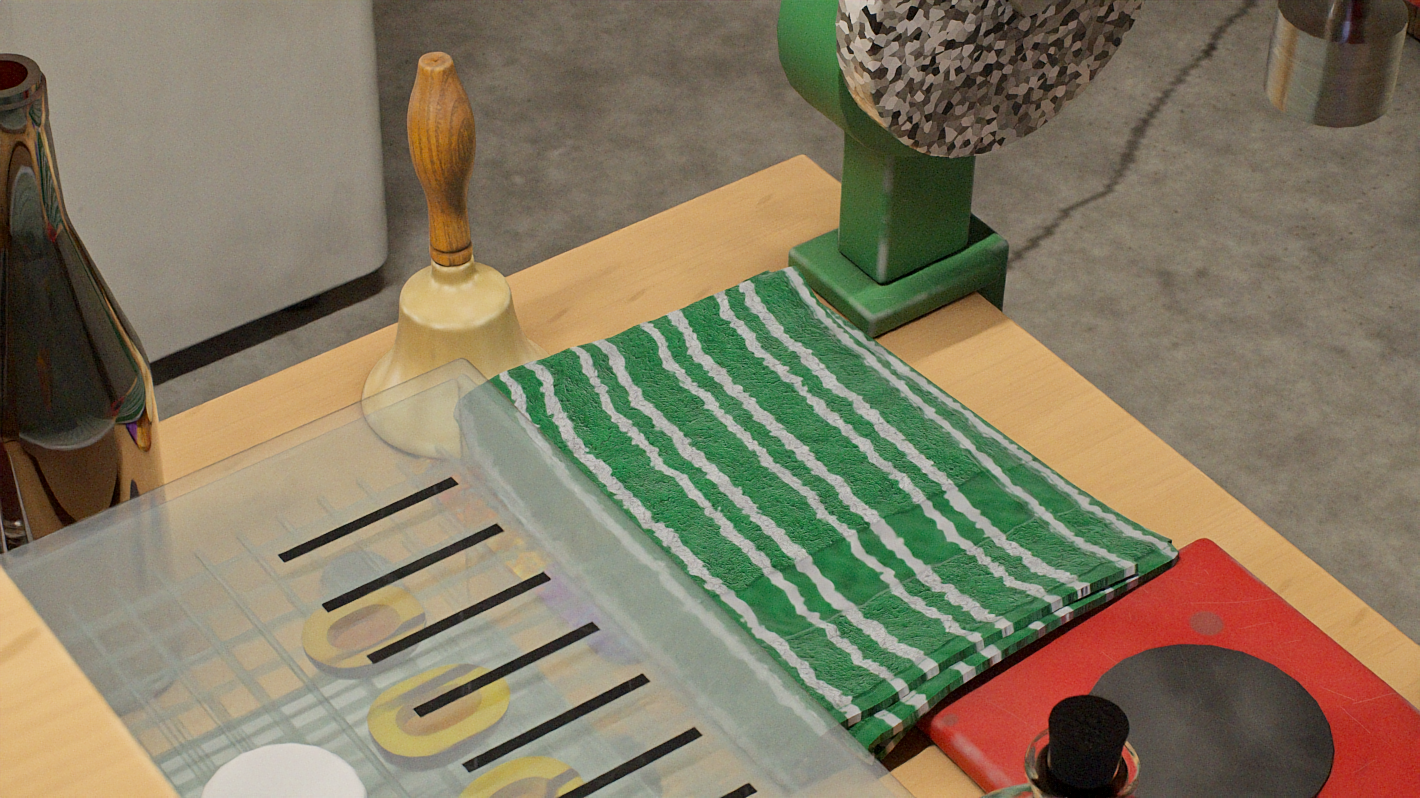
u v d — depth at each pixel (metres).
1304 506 2.451
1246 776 1.040
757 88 2.896
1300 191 2.785
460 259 1.158
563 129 2.837
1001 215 2.747
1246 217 2.753
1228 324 2.632
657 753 0.810
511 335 1.178
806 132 2.841
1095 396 1.220
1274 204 2.769
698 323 1.214
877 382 1.197
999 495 1.149
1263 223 2.746
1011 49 1.148
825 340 1.217
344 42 2.414
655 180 2.777
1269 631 1.098
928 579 1.113
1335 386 2.570
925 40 1.114
